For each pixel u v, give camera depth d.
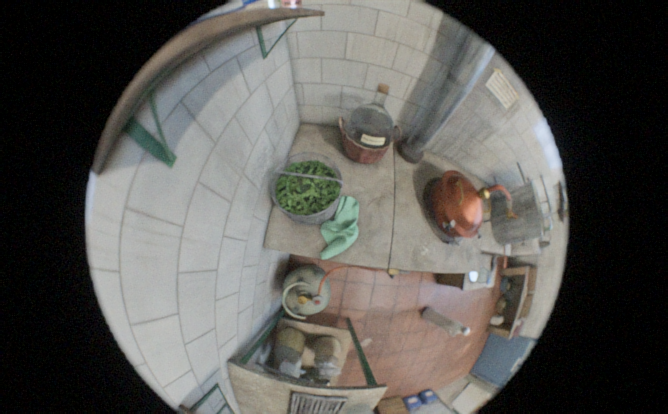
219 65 0.129
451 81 0.230
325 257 0.631
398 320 1.105
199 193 0.245
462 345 0.950
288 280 0.801
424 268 0.633
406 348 1.026
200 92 0.136
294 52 0.331
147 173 0.101
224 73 0.159
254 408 0.224
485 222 0.673
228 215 0.373
